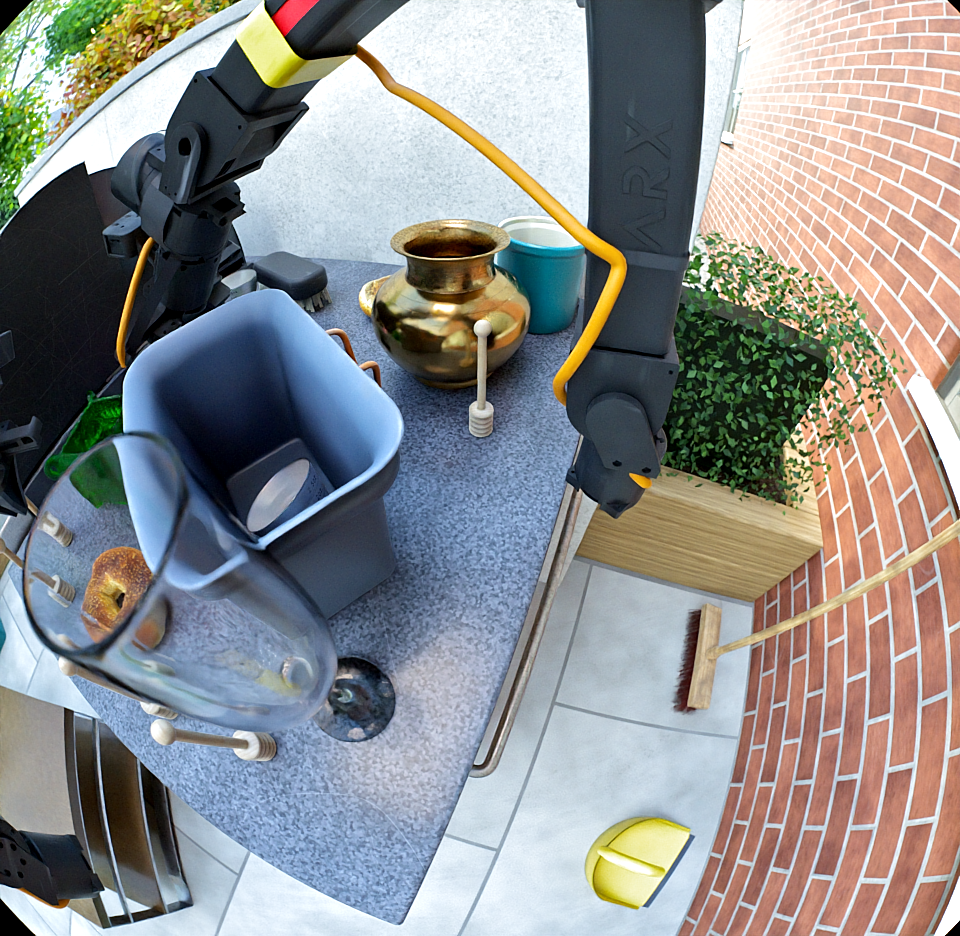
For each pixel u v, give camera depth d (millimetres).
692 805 782
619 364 212
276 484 252
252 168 207
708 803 779
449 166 433
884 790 306
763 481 1031
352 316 477
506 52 296
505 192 443
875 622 564
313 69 129
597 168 142
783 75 1137
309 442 315
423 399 387
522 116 358
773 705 816
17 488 181
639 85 106
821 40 620
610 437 242
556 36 266
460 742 213
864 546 688
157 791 654
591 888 648
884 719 412
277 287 458
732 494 951
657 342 200
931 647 373
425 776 198
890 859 177
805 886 307
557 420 377
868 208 715
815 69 783
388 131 408
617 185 145
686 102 105
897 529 580
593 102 119
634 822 716
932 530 464
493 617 265
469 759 206
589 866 660
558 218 156
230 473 316
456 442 356
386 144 424
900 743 338
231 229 477
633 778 854
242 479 318
